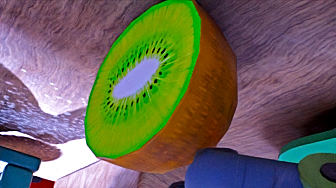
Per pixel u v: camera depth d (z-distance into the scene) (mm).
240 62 144
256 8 115
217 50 100
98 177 321
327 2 107
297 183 70
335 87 147
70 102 221
